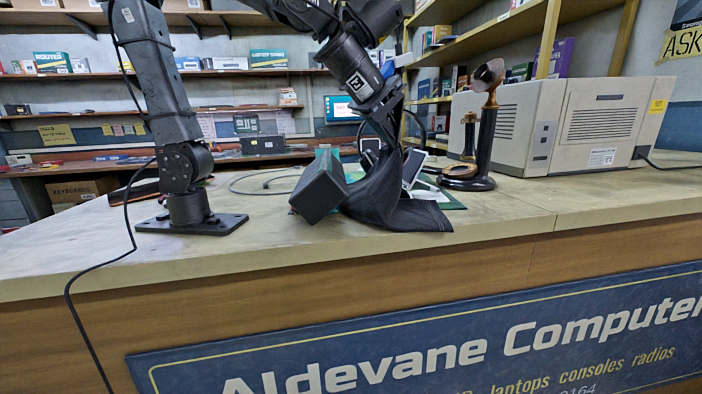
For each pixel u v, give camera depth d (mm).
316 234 407
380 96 387
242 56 2785
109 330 398
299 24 370
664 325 640
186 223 428
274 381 476
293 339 454
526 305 531
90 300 378
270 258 375
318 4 342
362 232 406
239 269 372
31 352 387
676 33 939
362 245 395
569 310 559
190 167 396
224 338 439
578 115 627
